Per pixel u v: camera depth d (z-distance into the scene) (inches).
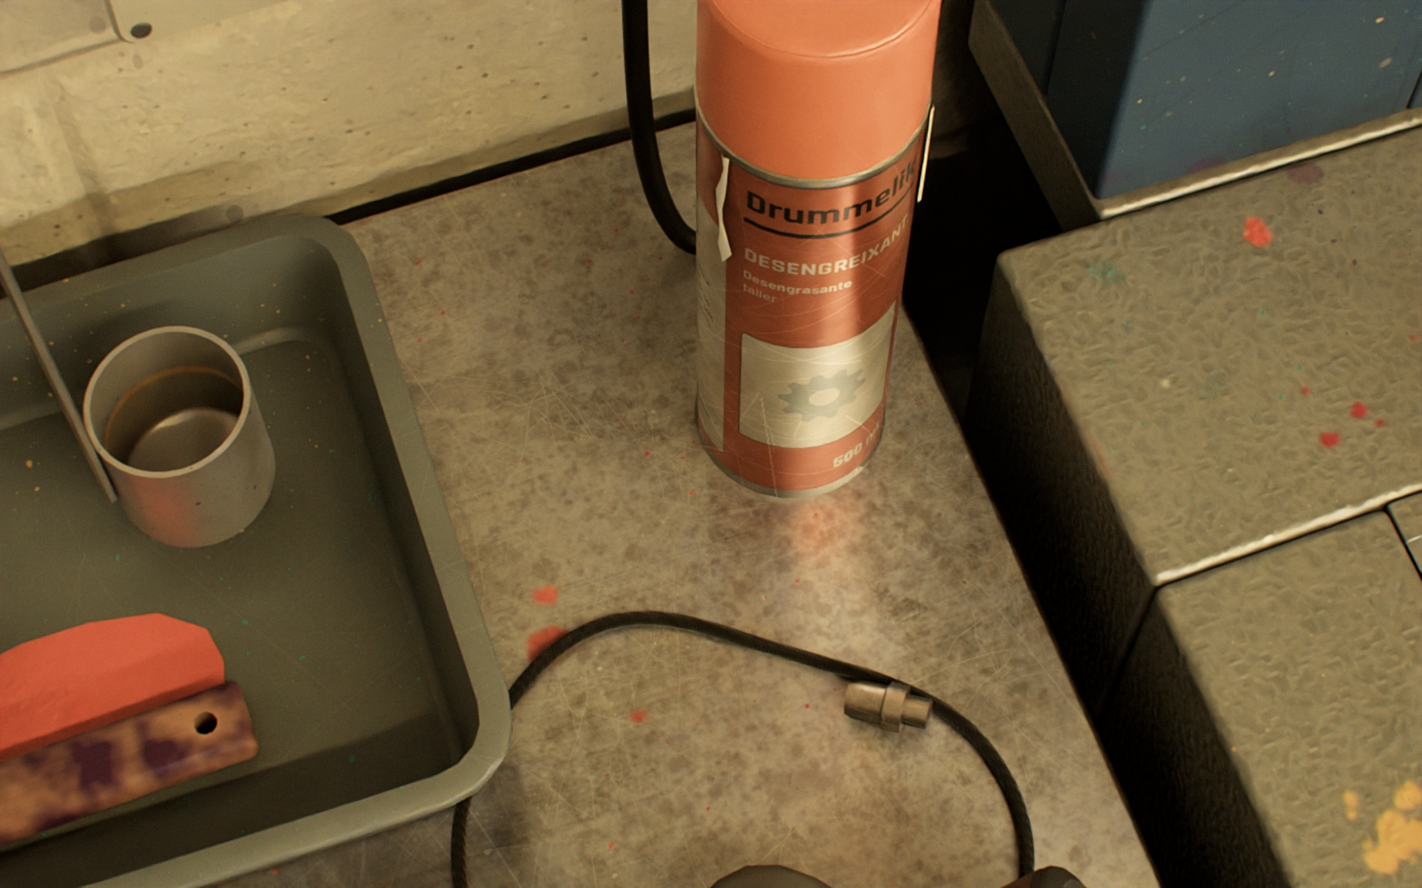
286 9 29.64
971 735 28.76
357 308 29.54
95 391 27.87
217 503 28.16
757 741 28.89
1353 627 27.50
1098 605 30.14
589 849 28.20
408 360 31.46
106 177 31.15
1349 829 26.28
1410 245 30.12
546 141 34.15
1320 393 29.04
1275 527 28.13
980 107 37.50
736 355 27.78
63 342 30.11
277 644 29.28
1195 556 27.94
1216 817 27.89
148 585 29.65
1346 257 30.02
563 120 33.85
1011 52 31.70
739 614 29.71
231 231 30.10
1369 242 30.14
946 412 31.12
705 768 28.71
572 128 34.10
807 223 24.77
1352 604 27.64
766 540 30.21
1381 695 27.08
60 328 29.89
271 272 30.51
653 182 30.60
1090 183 30.25
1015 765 28.74
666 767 28.72
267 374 31.16
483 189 32.79
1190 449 28.64
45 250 32.04
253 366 31.22
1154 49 27.53
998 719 29.04
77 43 28.62
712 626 29.42
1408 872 26.02
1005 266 29.94
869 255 25.70
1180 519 28.18
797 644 29.51
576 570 29.99
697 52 23.92
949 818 28.41
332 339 31.25
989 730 28.97
